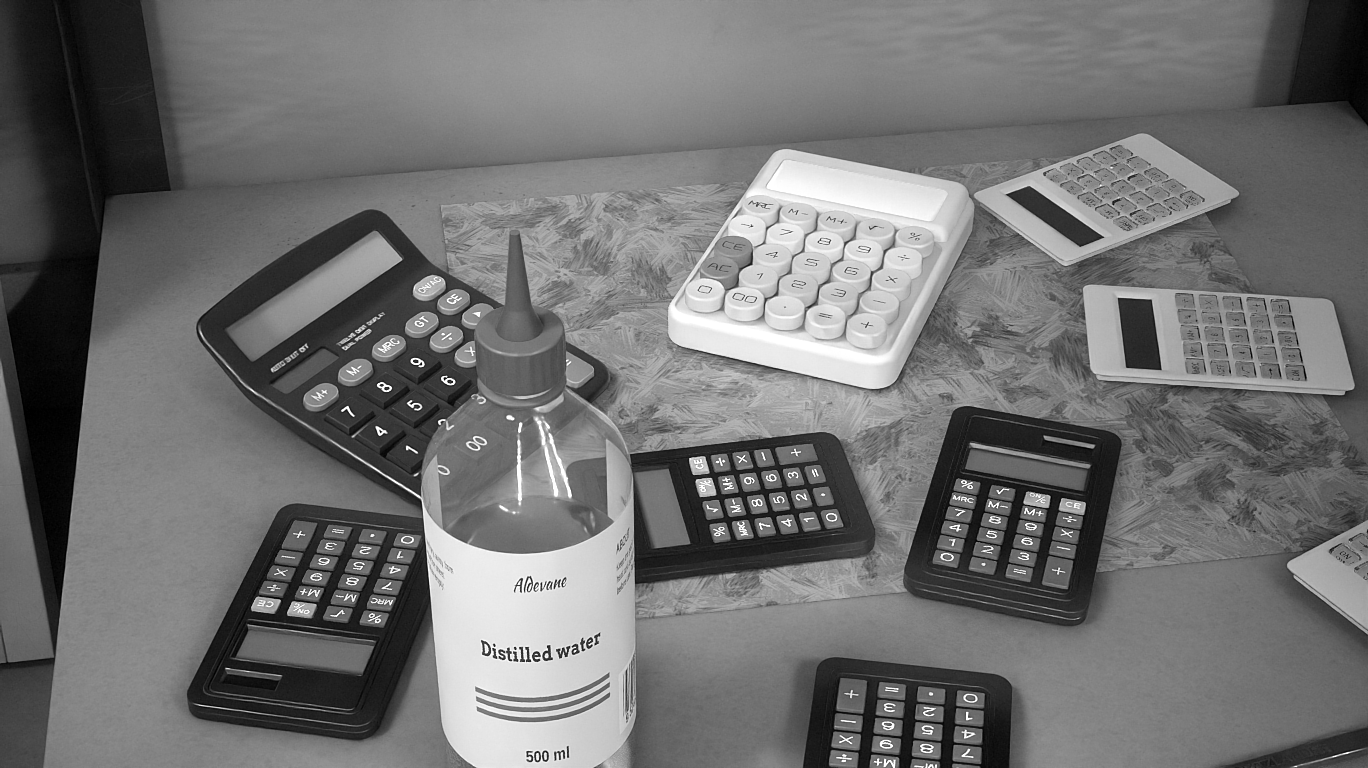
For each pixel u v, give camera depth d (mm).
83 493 905
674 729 798
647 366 975
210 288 1026
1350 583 848
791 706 808
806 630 840
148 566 869
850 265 993
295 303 956
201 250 1052
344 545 864
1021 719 803
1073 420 945
